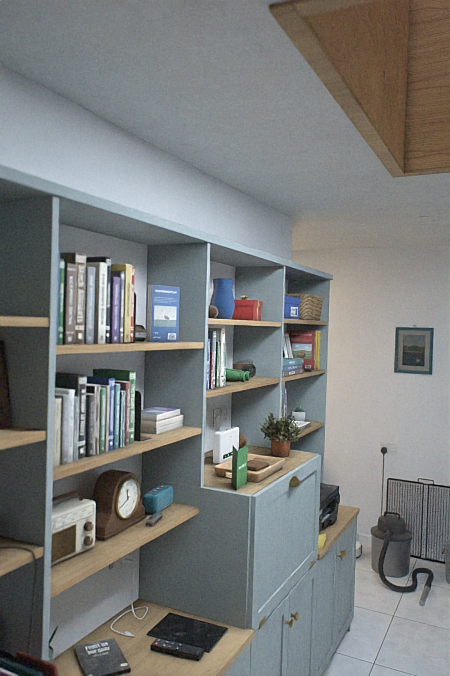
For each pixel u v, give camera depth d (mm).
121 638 1964
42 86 1709
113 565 2085
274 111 1857
